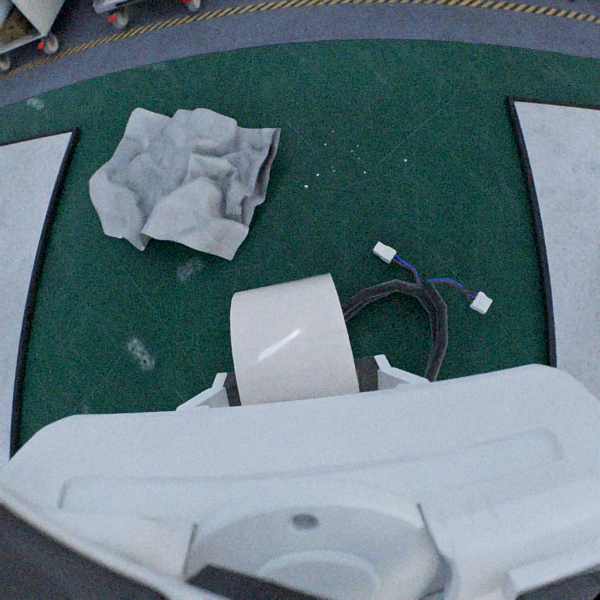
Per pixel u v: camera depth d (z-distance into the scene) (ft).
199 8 5.082
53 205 1.430
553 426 0.315
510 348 1.076
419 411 0.384
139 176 1.337
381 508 0.237
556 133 1.147
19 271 1.394
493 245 1.145
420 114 1.276
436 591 0.279
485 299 1.011
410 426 0.363
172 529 0.257
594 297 1.024
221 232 1.201
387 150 1.266
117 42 5.288
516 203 1.158
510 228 1.146
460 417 0.362
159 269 1.314
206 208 1.163
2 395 1.297
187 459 0.354
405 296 1.161
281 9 4.830
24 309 1.346
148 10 5.356
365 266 1.199
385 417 0.384
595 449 0.268
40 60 5.647
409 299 1.157
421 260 1.174
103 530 0.224
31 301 1.357
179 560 0.236
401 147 1.261
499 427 0.334
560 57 1.237
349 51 1.381
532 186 1.120
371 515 0.237
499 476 0.284
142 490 0.324
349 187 1.261
